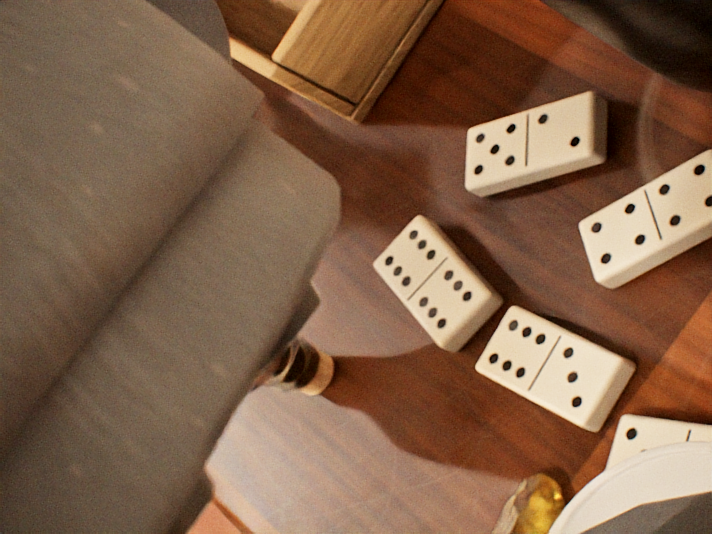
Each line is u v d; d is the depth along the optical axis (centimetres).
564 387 56.5
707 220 55.4
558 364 57.0
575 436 56.8
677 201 56.3
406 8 66.6
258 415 65.9
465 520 58.3
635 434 54.3
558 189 60.8
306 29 64.8
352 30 65.8
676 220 56.1
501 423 58.8
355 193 66.8
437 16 67.4
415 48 67.5
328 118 69.2
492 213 62.2
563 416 56.3
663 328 56.1
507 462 58.1
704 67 55.3
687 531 5.8
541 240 60.5
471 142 62.7
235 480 65.4
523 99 63.2
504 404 59.0
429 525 59.1
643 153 59.1
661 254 56.5
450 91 65.6
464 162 63.9
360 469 61.9
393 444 61.3
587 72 61.8
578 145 59.7
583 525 41.6
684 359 55.3
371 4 65.8
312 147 69.2
